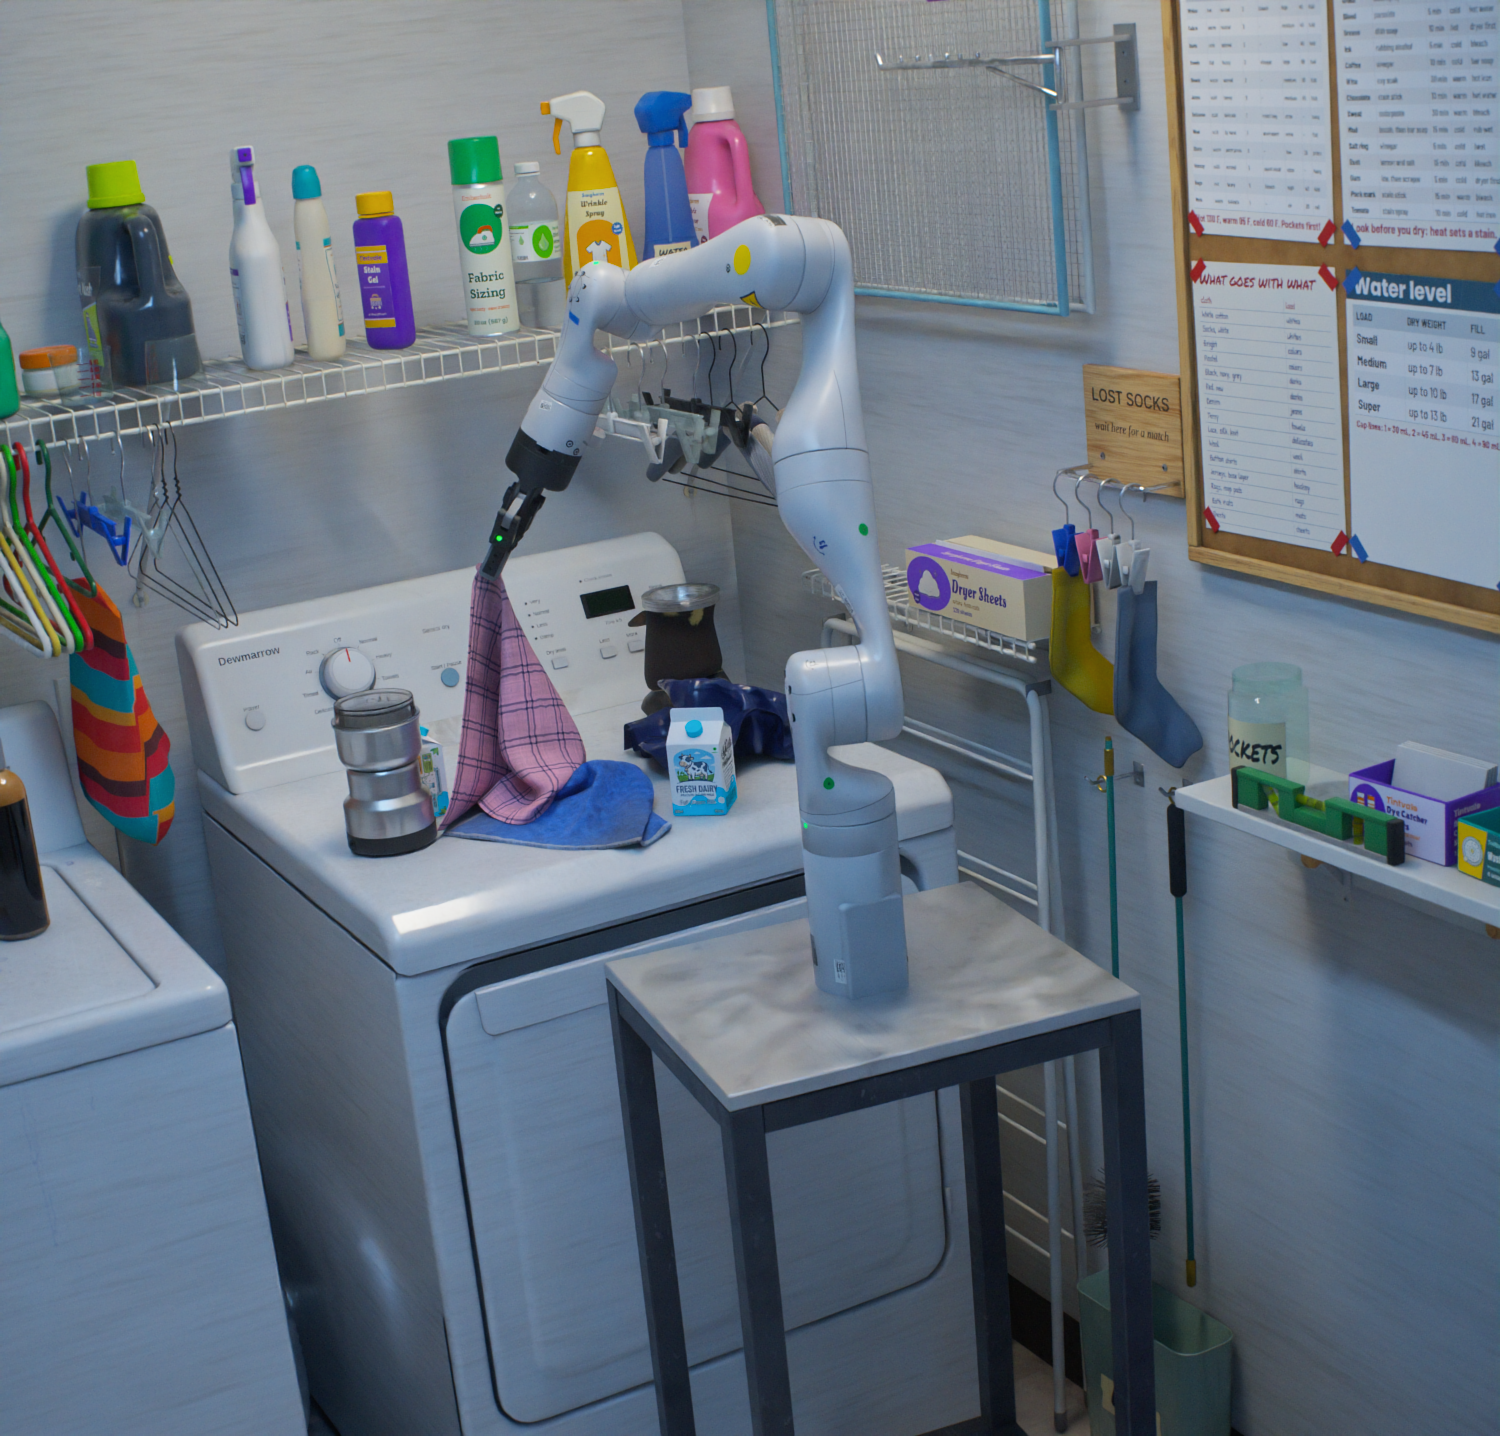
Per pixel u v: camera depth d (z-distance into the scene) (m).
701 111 3.148
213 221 3.044
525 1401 2.623
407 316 2.938
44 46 2.894
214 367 2.976
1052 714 2.867
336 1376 3.083
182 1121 2.364
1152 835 2.739
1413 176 2.130
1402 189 2.147
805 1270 2.765
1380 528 2.275
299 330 3.131
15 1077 2.269
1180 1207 2.850
